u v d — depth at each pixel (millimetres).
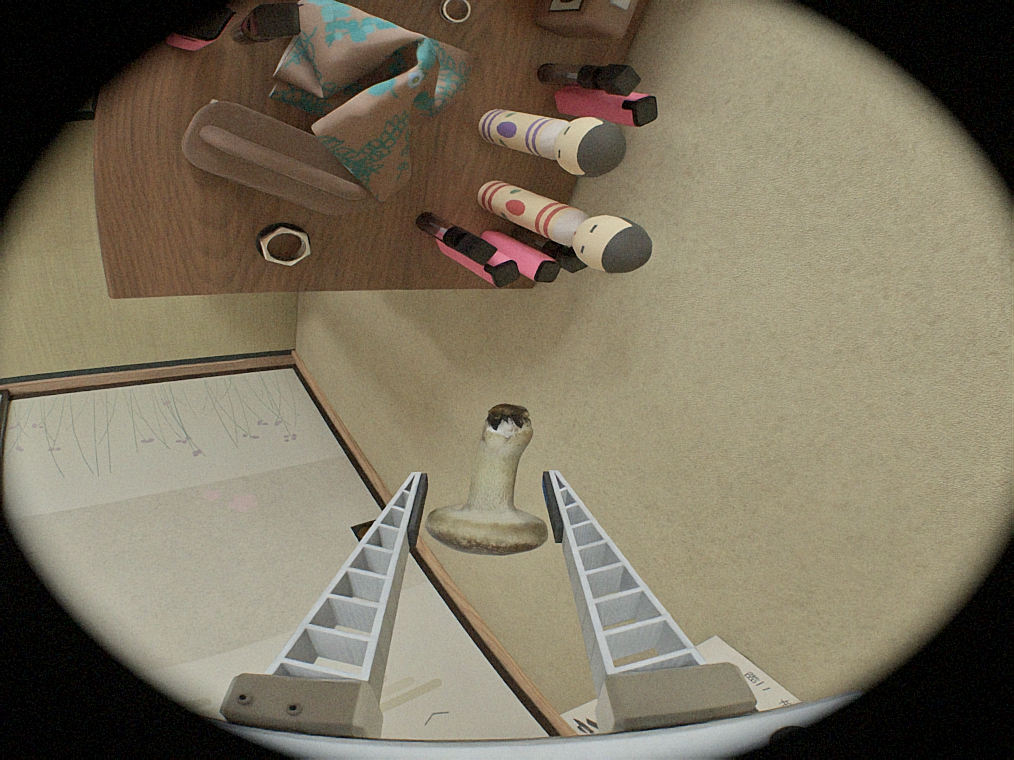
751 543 410
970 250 253
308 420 1352
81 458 1002
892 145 273
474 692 769
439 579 979
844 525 343
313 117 314
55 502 872
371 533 118
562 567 636
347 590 104
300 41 266
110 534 856
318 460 1218
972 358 264
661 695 69
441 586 965
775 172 340
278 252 373
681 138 394
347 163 311
